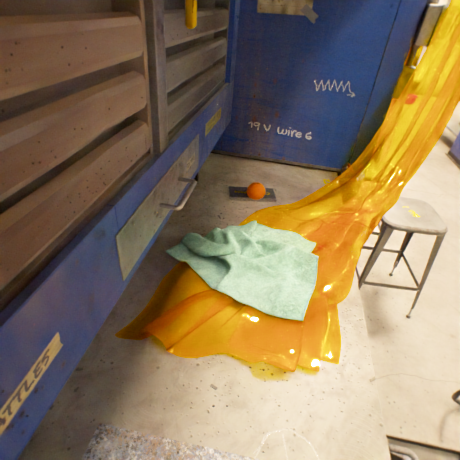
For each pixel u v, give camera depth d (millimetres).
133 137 492
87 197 393
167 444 464
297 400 534
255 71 1135
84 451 450
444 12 943
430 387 1551
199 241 805
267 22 1046
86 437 464
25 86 273
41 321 320
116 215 441
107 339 594
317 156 1274
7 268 286
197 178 1108
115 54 398
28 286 306
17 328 288
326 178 1230
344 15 1002
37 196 324
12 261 291
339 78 1104
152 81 507
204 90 846
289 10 1017
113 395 514
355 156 1244
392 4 965
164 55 515
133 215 489
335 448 480
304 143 1253
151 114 538
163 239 846
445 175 3674
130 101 461
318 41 1052
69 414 486
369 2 974
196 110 803
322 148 1252
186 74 683
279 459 463
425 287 2122
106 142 445
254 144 1289
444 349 1737
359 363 600
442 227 1590
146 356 574
